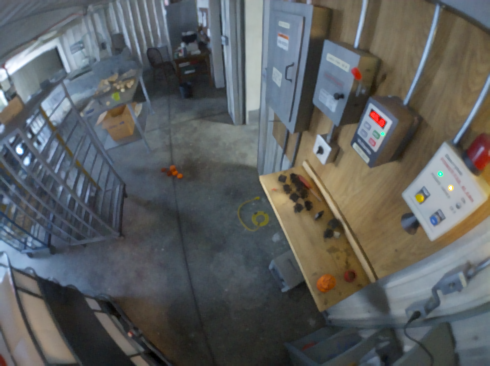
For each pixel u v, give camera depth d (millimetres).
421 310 386
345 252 786
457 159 253
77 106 3809
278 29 718
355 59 425
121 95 1928
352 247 795
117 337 872
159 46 4254
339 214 857
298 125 931
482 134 185
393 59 382
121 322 1159
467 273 247
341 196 842
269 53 911
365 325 761
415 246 463
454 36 173
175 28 3868
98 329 743
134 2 3098
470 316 204
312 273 739
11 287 366
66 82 3057
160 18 3769
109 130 2172
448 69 236
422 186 365
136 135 2352
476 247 252
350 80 477
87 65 3097
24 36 1073
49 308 503
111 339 759
